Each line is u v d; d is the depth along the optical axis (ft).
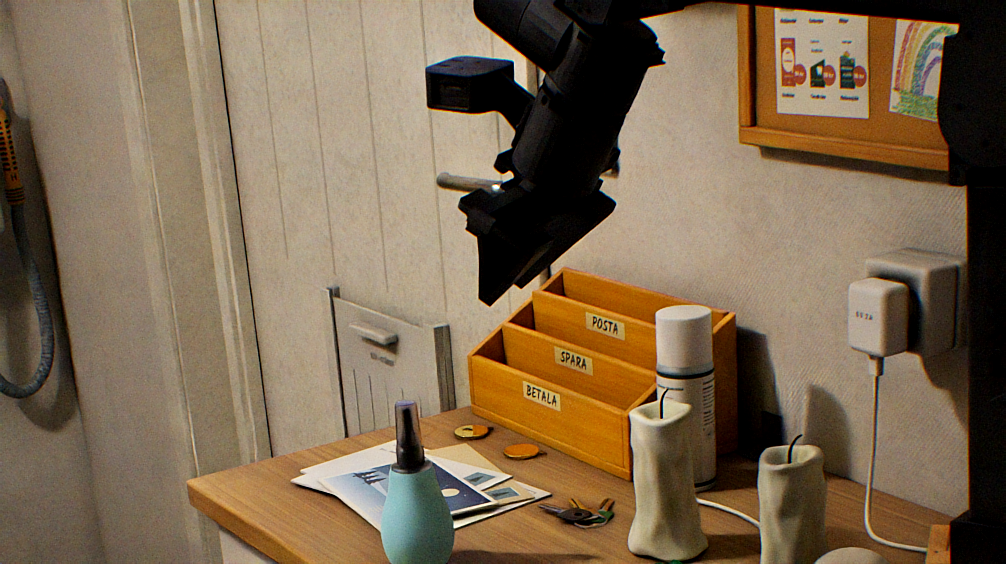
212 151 8.420
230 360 8.890
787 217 4.551
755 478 4.672
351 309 7.648
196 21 8.182
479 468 4.883
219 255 8.638
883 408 4.431
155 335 9.053
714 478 4.631
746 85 4.464
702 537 4.221
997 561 3.052
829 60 4.206
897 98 4.048
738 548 4.236
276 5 7.610
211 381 8.915
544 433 5.062
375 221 7.351
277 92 7.837
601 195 3.763
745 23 4.404
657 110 4.904
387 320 7.375
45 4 9.145
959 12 2.778
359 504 4.680
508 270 3.679
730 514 4.447
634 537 4.218
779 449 3.804
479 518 4.561
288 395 8.665
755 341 4.804
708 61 4.656
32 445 10.526
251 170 8.316
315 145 7.649
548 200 3.581
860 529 4.278
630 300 5.112
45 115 9.643
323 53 7.348
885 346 4.029
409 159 6.953
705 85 4.694
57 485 10.687
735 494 4.575
